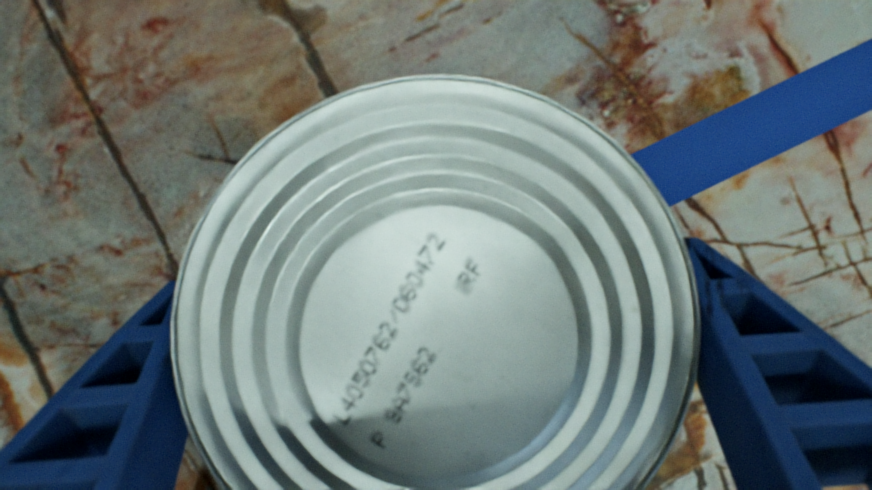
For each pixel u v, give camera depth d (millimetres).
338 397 96
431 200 94
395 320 95
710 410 96
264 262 94
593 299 97
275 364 96
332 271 94
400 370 96
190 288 94
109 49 327
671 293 97
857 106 344
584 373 98
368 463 98
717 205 347
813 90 342
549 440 99
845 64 341
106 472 82
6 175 332
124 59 328
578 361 97
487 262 95
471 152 93
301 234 93
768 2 336
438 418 98
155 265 340
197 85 331
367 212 94
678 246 96
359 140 92
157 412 92
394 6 330
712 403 95
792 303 354
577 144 93
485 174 93
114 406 91
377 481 99
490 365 97
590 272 96
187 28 328
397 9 330
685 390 99
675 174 344
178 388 95
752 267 351
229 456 97
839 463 85
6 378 343
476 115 92
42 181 333
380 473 99
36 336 341
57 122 330
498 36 333
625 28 335
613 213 95
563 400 98
